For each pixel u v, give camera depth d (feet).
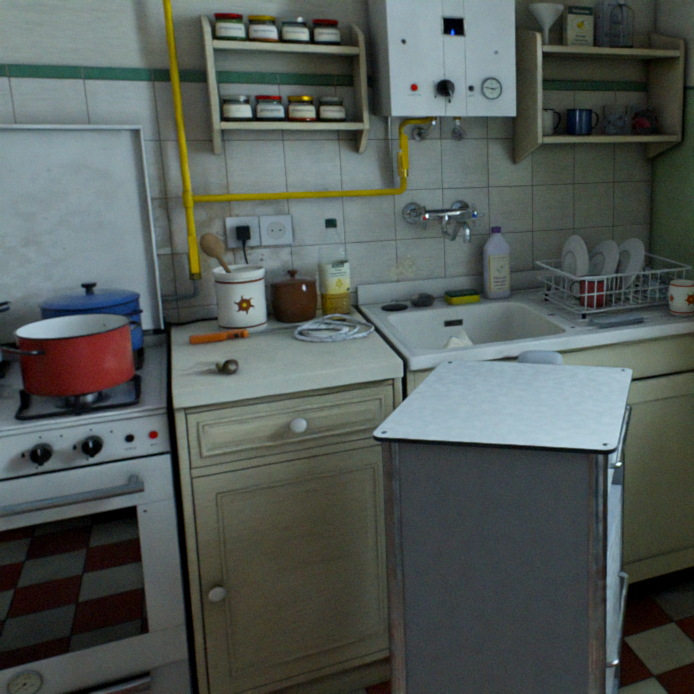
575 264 8.122
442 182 8.234
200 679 6.177
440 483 4.780
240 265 7.292
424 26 7.147
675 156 8.809
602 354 7.235
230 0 7.145
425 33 7.162
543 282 8.895
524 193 8.643
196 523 5.946
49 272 6.770
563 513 4.715
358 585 6.571
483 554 4.838
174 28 7.006
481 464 4.720
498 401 5.284
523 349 6.792
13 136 6.559
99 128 6.745
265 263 7.652
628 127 9.032
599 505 4.653
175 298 7.332
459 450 4.720
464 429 4.823
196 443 5.837
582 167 8.881
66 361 5.507
